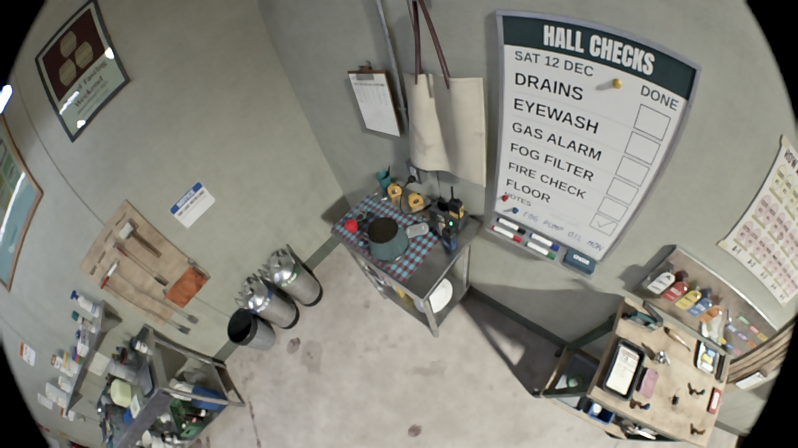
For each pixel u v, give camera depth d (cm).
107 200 72.5
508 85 55.2
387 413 133.0
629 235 54.6
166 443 86.1
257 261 173.5
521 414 112.2
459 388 134.9
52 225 39.6
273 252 182.6
